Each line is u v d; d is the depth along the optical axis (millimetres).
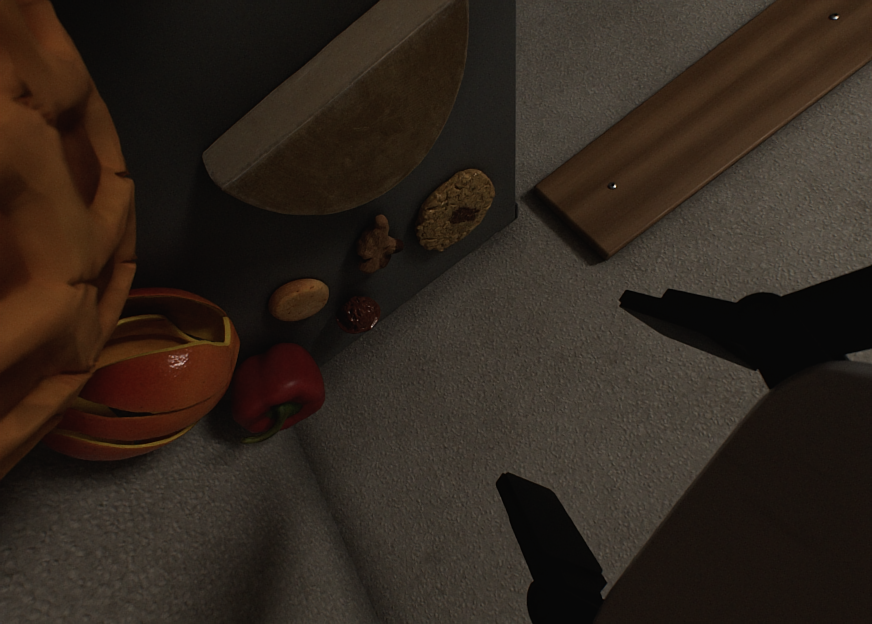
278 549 302
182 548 238
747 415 73
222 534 268
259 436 252
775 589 54
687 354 346
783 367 75
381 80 137
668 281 370
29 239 50
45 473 202
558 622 91
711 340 96
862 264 331
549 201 414
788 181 369
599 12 499
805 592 51
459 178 258
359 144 156
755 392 323
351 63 133
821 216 352
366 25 136
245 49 126
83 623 177
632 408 344
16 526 179
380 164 174
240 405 256
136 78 115
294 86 138
